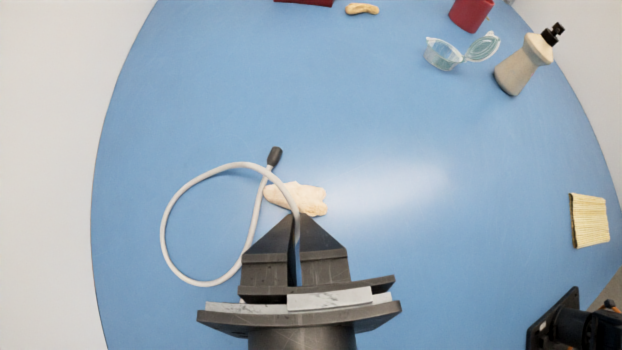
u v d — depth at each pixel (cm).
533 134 27.0
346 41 30.3
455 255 21.5
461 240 22.0
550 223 22.0
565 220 22.0
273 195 22.0
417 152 25.1
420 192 23.7
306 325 8.5
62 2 12.2
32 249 10.6
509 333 17.3
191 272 20.8
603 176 25.0
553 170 25.0
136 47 31.5
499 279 20.1
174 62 29.3
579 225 20.7
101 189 23.1
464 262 21.1
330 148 25.0
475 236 22.0
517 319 17.8
